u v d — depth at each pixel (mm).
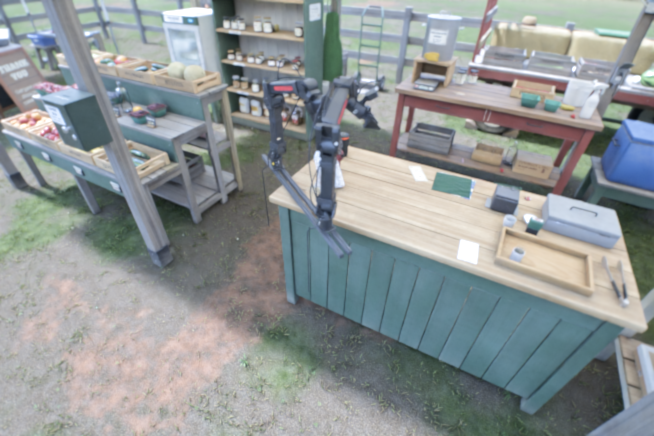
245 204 2992
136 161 2300
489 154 3090
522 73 3732
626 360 1593
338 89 1197
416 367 1826
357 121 4543
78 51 1481
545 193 3227
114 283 2241
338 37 3540
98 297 2152
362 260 1610
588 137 2467
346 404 1667
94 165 2321
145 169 2279
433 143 3236
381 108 4933
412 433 1565
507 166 3111
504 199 1496
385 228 1442
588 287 1150
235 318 2052
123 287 2223
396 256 1484
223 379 1754
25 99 4253
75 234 2632
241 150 3812
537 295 1197
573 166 2627
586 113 2452
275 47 3907
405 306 1648
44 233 2633
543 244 1355
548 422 1604
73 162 2398
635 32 2450
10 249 2481
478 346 1557
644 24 2401
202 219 2812
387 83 5958
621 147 2540
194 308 2105
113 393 1678
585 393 1715
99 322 2005
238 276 2323
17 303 2095
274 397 1687
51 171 3391
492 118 2732
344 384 1747
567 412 1641
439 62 2860
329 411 1639
